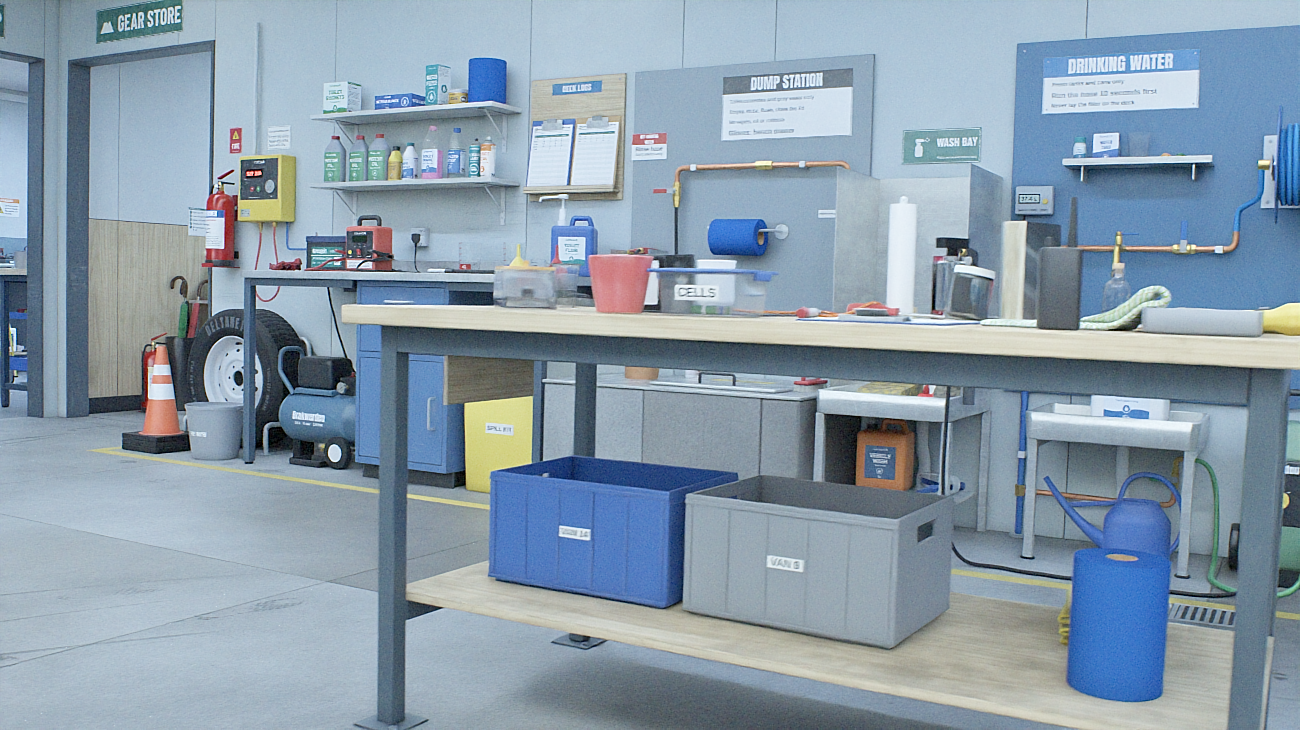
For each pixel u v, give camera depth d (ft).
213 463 17.804
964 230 14.239
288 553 11.965
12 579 10.515
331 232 19.399
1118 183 13.334
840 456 14.388
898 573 6.319
